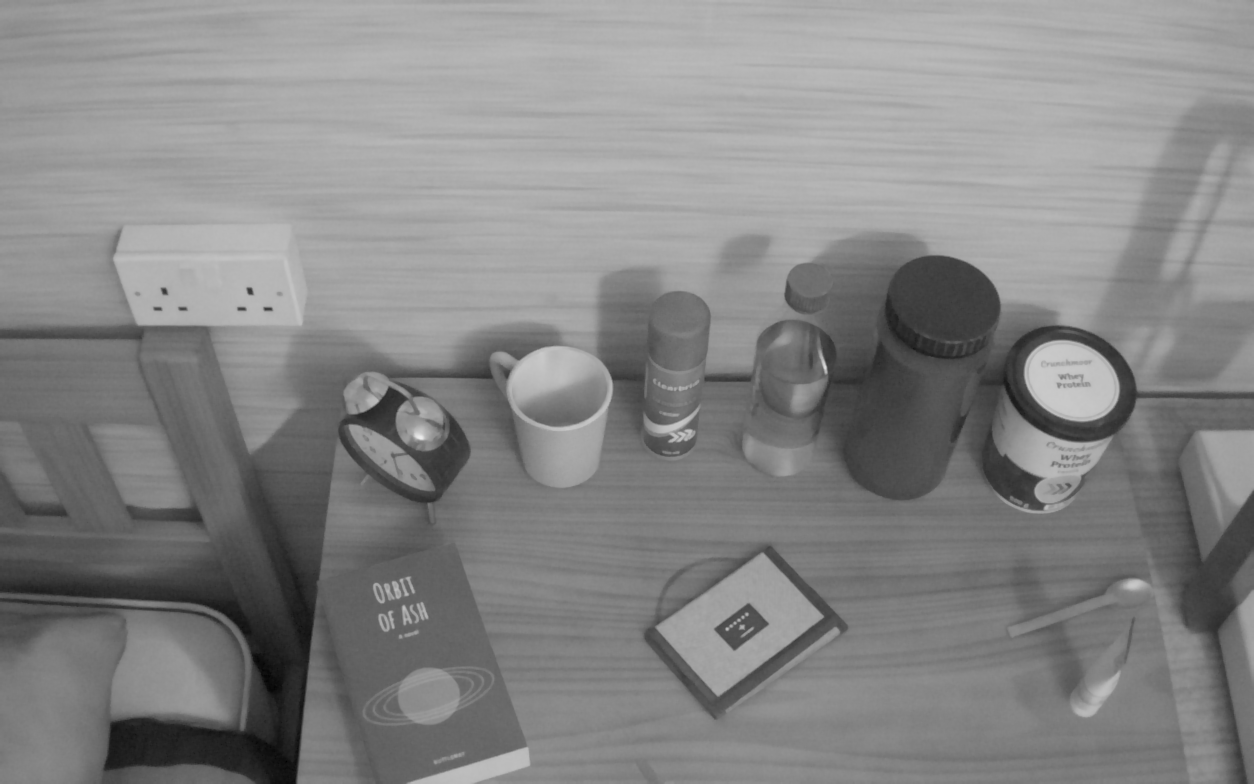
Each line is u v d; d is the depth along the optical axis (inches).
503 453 46.08
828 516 45.08
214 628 56.53
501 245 43.87
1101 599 42.97
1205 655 43.15
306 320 46.69
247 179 41.23
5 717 47.11
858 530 44.80
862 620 42.86
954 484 45.96
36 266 44.09
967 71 38.14
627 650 42.01
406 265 44.55
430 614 40.73
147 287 42.79
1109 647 39.32
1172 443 48.21
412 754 38.06
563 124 39.78
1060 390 42.16
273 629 59.40
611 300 46.09
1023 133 40.04
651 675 41.54
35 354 44.62
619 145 40.48
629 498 45.23
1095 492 45.93
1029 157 40.84
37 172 40.56
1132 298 46.13
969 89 38.69
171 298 43.25
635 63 37.97
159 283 42.65
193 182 41.24
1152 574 44.96
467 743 38.35
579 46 37.45
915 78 38.39
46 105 38.35
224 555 54.18
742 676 41.07
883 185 41.85
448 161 40.88
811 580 43.66
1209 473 44.75
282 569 56.79
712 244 43.95
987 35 37.07
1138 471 47.44
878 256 44.44
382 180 41.45
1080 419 41.53
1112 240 43.78
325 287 45.34
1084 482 44.73
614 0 36.18
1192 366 49.26
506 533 44.29
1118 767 39.97
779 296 46.01
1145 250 44.15
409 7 36.20
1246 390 50.51
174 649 55.59
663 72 38.24
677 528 44.63
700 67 38.10
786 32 37.09
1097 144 40.34
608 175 41.46
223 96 38.49
